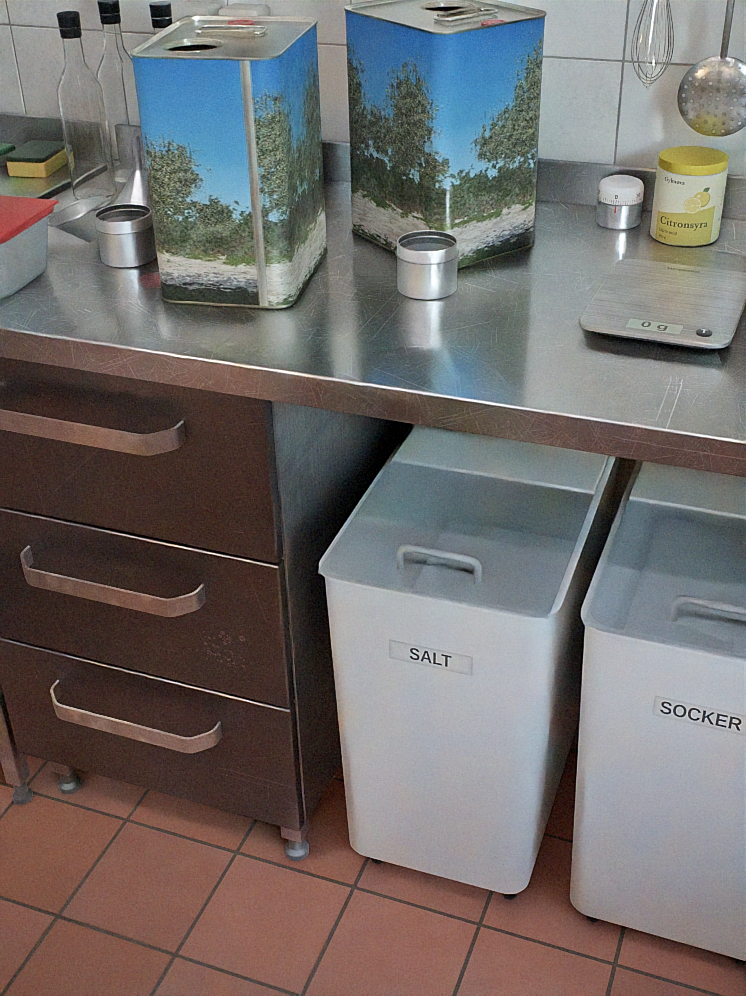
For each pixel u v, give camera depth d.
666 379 1.282
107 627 1.691
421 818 1.698
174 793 1.835
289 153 1.393
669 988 1.677
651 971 1.701
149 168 1.403
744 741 1.419
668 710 1.434
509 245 1.591
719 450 1.183
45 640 1.756
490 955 1.729
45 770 2.062
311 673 1.694
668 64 1.569
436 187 1.492
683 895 1.597
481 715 1.547
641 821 1.551
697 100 1.571
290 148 1.395
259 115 1.339
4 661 1.818
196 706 1.710
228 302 1.472
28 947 1.762
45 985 1.707
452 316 1.433
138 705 1.756
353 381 1.299
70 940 1.770
